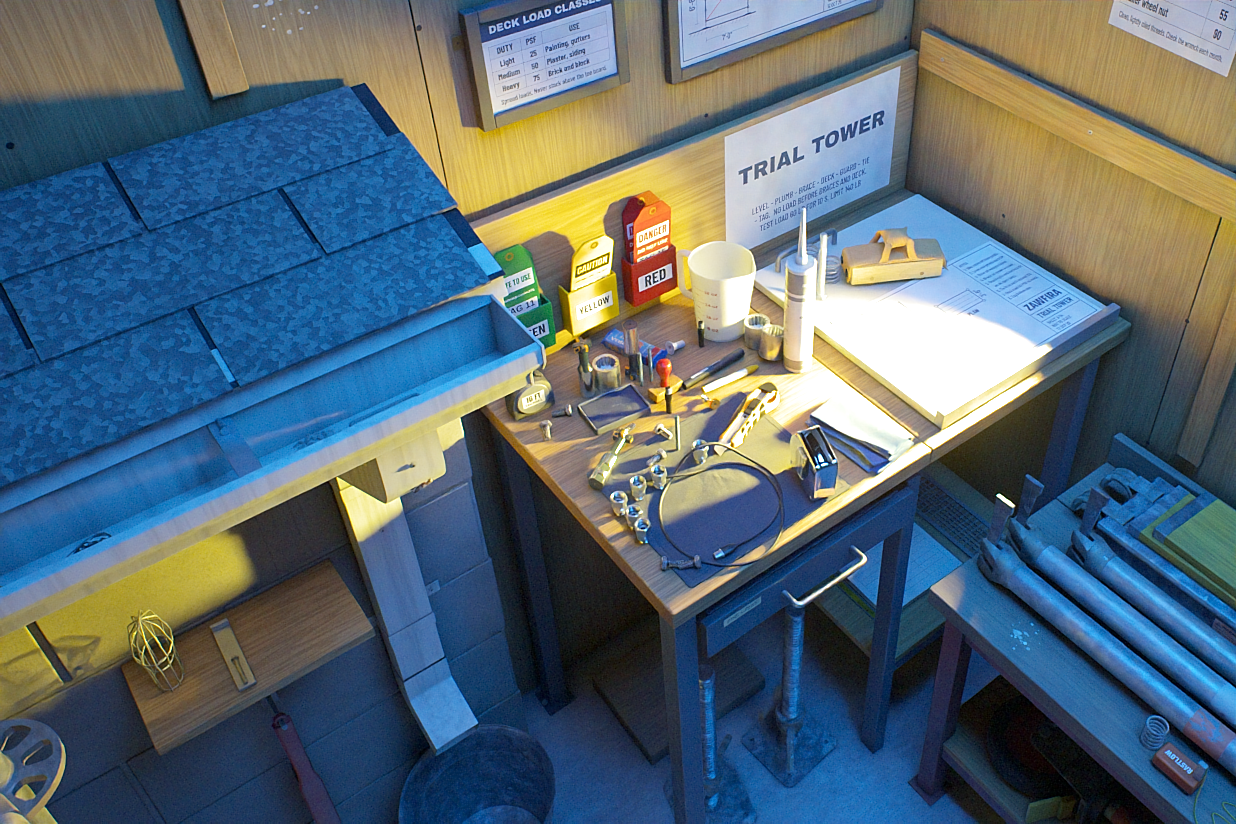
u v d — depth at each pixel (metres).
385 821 2.211
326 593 1.714
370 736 2.052
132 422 1.170
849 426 1.794
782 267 2.106
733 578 1.591
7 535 1.152
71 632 1.543
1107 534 1.954
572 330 1.907
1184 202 1.832
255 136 1.411
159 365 1.212
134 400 1.184
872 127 2.186
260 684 1.595
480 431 1.982
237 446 1.199
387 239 1.363
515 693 2.271
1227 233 1.793
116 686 1.636
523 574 2.190
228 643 1.641
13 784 1.033
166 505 1.243
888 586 2.042
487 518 2.110
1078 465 2.287
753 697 2.482
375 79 1.524
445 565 1.945
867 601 2.303
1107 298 2.044
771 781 2.336
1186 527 1.904
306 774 1.877
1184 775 1.655
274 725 1.792
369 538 1.723
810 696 2.484
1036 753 2.115
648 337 1.983
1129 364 2.067
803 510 1.675
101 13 1.279
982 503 2.512
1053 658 1.838
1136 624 1.819
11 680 1.524
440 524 1.885
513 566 2.229
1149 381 2.046
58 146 1.321
